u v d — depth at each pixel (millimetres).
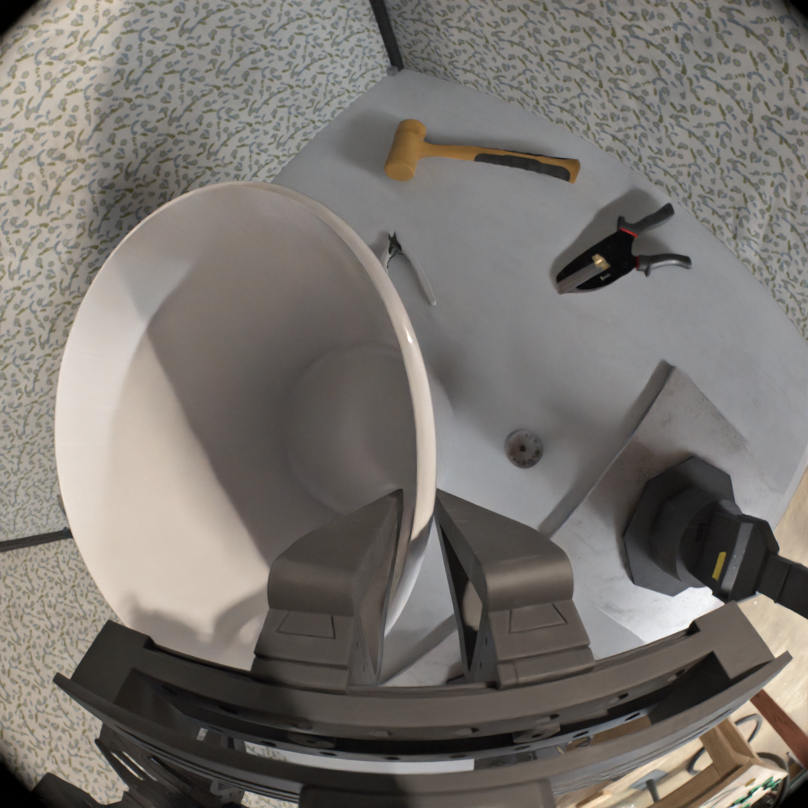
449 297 483
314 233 169
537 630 56
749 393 379
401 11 364
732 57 128
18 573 355
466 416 468
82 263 347
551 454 443
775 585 174
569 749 1107
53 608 384
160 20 168
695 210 396
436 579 461
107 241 366
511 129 480
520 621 59
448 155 470
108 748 89
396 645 464
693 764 818
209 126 375
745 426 378
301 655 52
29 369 338
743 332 385
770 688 807
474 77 466
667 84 239
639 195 432
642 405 420
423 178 504
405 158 461
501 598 62
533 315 459
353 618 62
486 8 289
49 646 305
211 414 353
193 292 246
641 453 408
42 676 236
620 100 323
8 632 233
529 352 457
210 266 229
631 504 406
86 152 240
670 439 400
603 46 251
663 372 416
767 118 157
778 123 148
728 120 211
